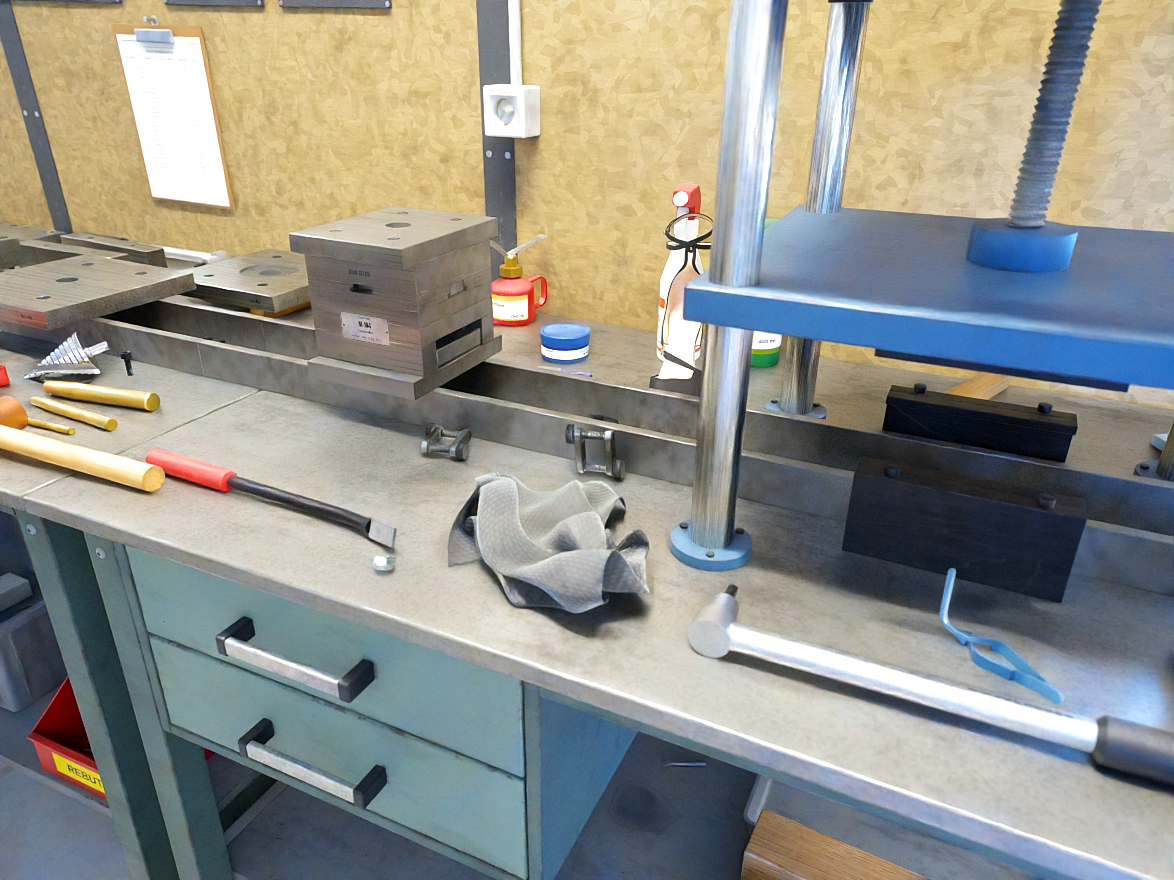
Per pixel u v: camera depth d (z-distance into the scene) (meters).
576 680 0.629
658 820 1.239
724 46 1.190
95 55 1.702
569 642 0.666
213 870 1.123
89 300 1.220
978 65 1.072
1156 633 0.688
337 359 1.028
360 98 1.477
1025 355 0.581
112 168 1.807
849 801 0.599
